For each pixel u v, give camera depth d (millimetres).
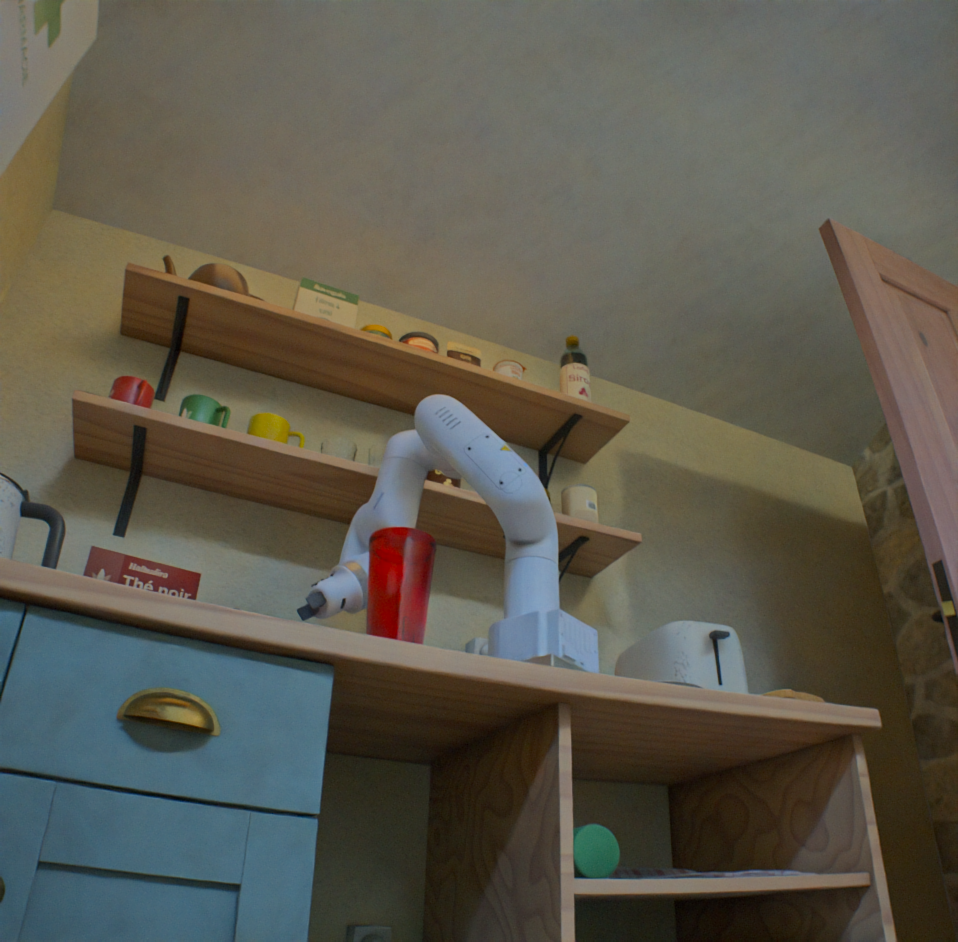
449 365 1541
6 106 800
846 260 1465
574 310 1886
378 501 1211
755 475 2111
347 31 1422
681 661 1240
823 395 2160
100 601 714
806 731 1089
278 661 785
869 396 2187
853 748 1102
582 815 1389
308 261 1713
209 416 1320
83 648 702
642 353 1990
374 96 1510
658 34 1499
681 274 1862
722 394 2107
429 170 1624
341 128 1541
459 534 1511
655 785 1487
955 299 1629
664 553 1811
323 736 766
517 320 1882
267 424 1360
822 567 2048
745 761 1280
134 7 1328
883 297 1455
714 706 975
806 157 1706
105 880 618
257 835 688
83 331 1434
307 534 1440
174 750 695
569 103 1571
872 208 1807
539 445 1777
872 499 2247
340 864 1167
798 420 2205
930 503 1155
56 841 610
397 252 1731
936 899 1645
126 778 662
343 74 1473
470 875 1020
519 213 1713
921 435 1247
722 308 1937
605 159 1659
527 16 1449
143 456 1287
